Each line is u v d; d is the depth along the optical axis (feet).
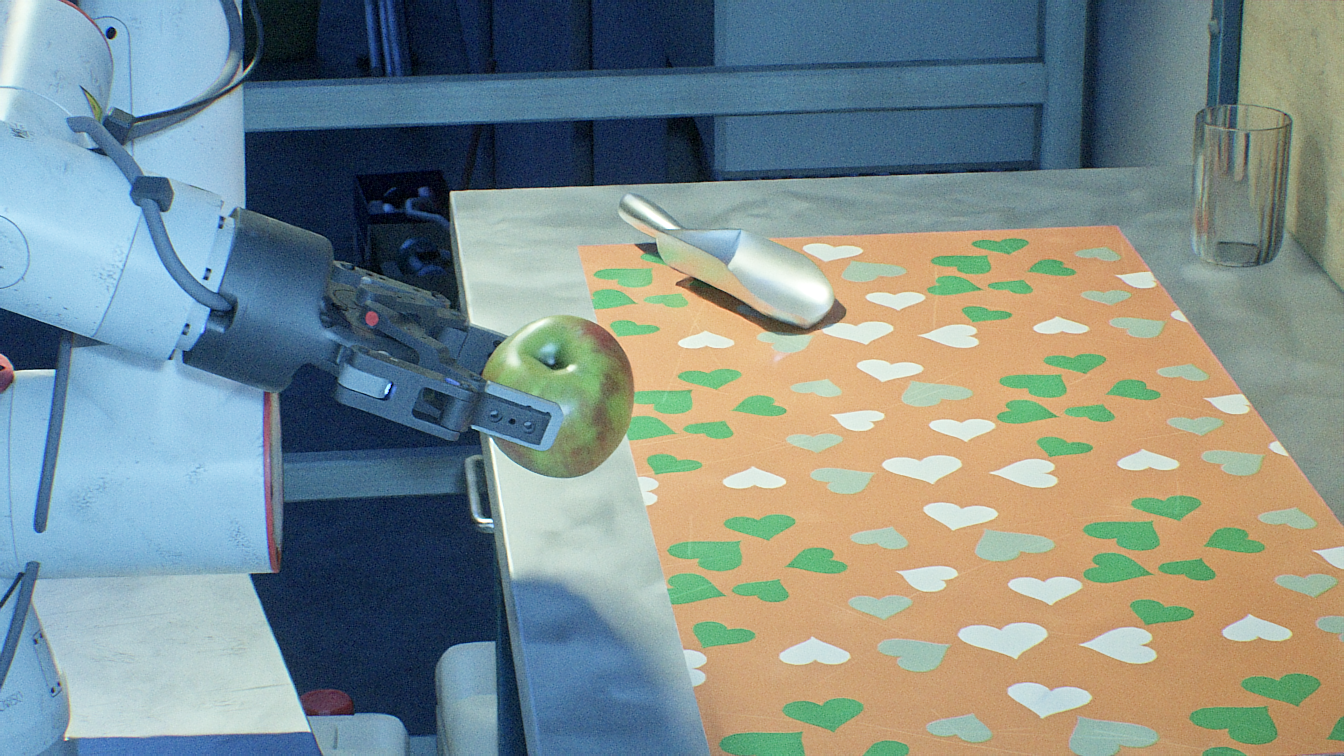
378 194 43.970
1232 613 5.676
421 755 10.525
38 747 6.005
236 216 4.800
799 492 6.185
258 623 6.533
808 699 5.373
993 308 7.141
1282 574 5.828
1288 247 7.534
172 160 5.858
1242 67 7.934
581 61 28.556
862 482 6.229
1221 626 5.627
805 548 5.942
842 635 5.600
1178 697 5.374
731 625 5.638
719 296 7.218
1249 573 5.833
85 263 4.657
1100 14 9.835
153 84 5.861
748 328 7.026
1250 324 7.051
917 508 6.112
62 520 5.790
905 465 6.308
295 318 4.742
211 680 6.293
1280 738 5.236
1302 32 7.432
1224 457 6.340
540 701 5.376
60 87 4.866
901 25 10.186
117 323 4.713
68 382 5.869
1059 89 9.896
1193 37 8.792
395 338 4.806
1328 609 5.690
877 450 6.379
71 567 5.871
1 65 4.860
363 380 4.679
